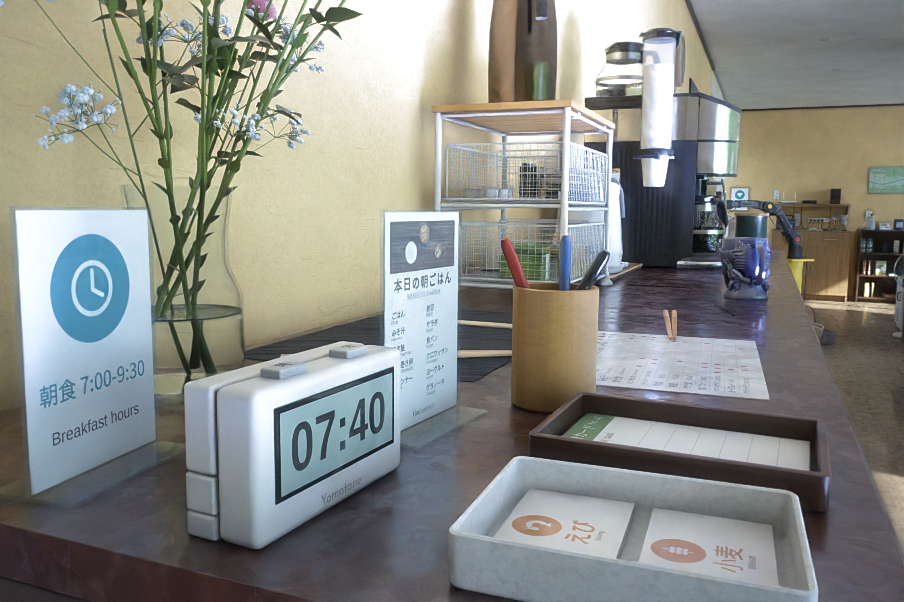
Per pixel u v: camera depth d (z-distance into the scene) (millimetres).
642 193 2009
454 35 1404
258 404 335
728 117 1940
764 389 661
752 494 363
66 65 640
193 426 351
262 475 340
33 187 617
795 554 321
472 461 470
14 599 374
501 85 1332
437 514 388
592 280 573
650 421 532
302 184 973
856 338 6857
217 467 351
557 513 366
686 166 1960
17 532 368
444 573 326
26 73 606
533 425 549
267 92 624
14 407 582
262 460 340
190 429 352
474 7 1489
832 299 9657
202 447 350
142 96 542
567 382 575
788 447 476
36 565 365
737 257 1324
